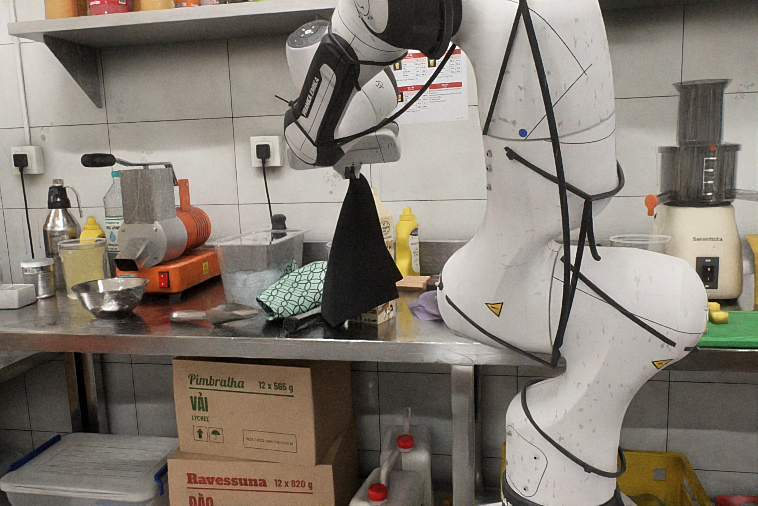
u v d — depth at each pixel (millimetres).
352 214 1146
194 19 1508
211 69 1773
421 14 479
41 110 1895
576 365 574
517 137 490
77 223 1700
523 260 552
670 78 1552
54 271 1672
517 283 570
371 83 869
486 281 584
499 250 560
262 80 1750
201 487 1498
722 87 1534
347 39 690
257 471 1472
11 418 2098
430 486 1541
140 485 1503
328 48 700
